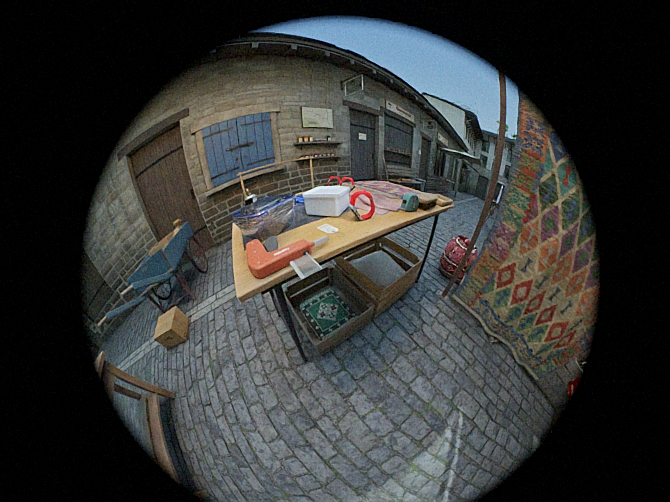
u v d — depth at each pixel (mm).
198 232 1612
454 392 533
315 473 274
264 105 898
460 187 7412
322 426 504
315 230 354
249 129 1069
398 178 3501
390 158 2974
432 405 518
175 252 818
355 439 442
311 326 940
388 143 2615
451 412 444
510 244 444
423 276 1264
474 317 849
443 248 1602
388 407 565
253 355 791
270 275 245
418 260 964
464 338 780
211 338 834
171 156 586
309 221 396
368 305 834
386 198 521
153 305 982
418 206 496
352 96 1347
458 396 504
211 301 1107
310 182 2324
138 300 444
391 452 355
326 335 884
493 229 519
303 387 677
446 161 4418
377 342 866
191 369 600
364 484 211
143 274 501
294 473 258
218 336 857
